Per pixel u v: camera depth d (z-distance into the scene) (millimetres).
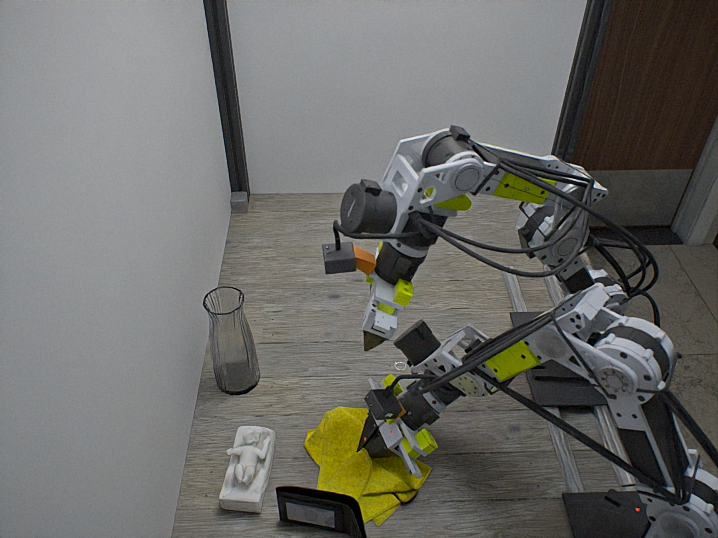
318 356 1245
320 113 1498
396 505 1017
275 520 999
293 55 1404
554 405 1135
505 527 995
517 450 1095
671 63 2314
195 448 1092
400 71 1437
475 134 1549
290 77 1437
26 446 533
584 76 1427
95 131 697
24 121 538
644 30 2228
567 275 994
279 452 1088
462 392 987
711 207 2595
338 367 1225
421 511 1013
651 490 811
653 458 785
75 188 641
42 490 560
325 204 1610
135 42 842
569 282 999
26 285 537
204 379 1201
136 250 832
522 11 1358
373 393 978
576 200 798
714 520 792
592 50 1386
